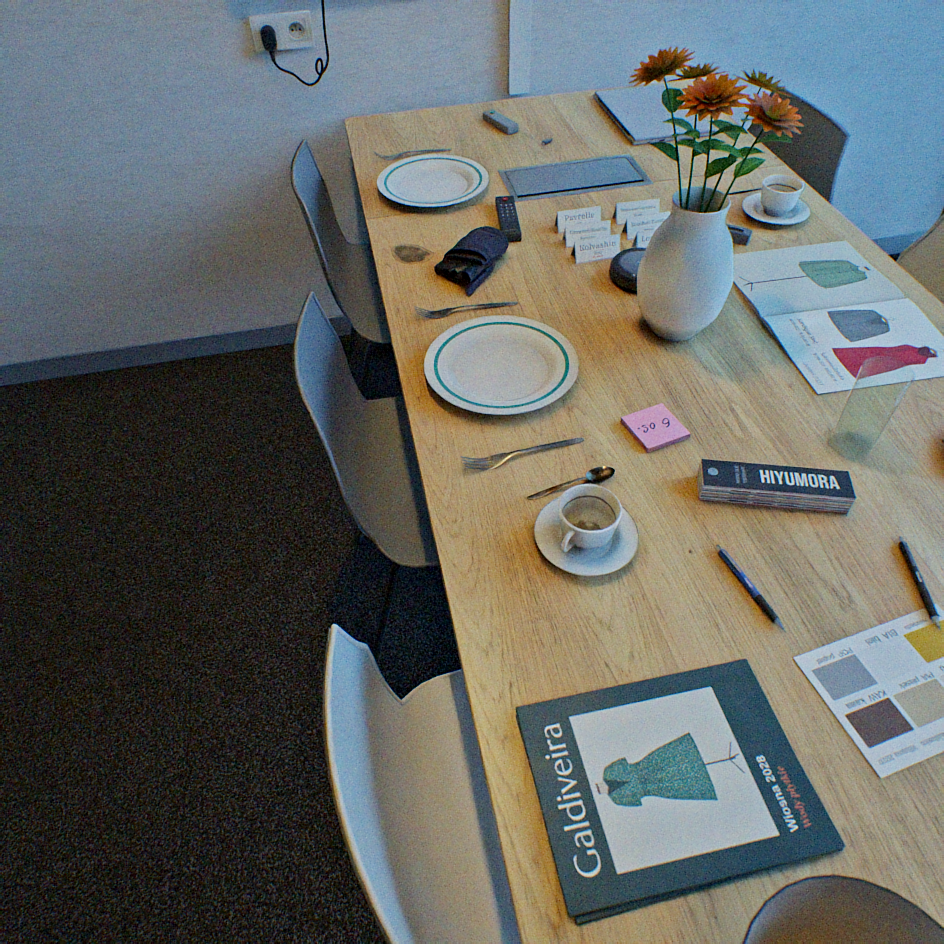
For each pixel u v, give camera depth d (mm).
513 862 716
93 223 2085
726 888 694
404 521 1374
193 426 2237
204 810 1466
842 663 846
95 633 1752
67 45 1763
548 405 1164
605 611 904
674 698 814
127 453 2166
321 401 1277
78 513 2012
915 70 2251
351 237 2277
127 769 1527
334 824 1440
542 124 1900
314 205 1773
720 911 682
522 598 921
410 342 1287
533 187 1663
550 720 802
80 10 1718
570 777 760
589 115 1929
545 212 1586
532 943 669
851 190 2525
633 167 1715
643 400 1165
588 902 682
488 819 1018
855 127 2352
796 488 985
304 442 2174
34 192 1992
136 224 2112
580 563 936
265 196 2128
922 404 1138
